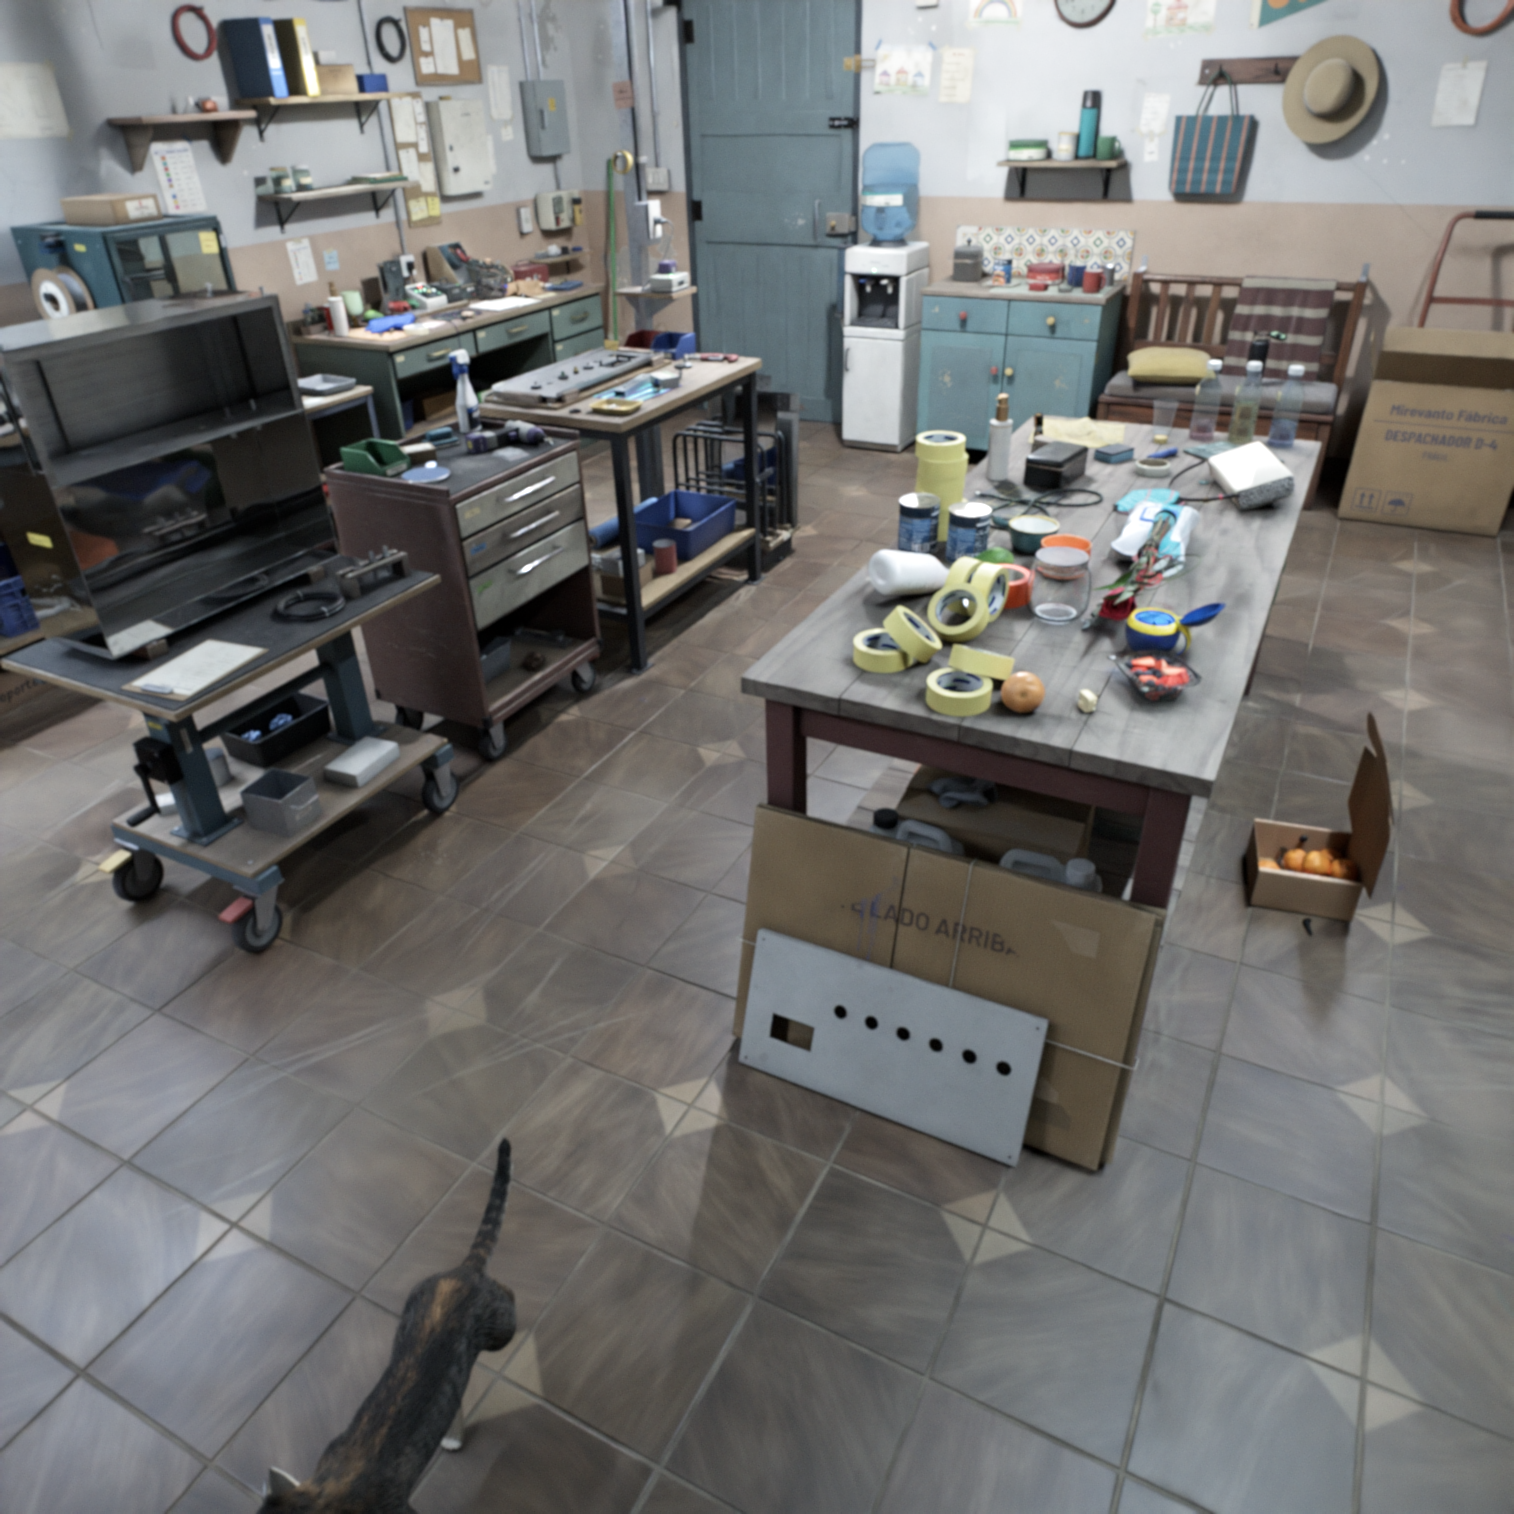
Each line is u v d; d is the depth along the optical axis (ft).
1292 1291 5.800
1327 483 16.649
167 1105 7.080
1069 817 7.102
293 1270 6.067
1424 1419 5.240
